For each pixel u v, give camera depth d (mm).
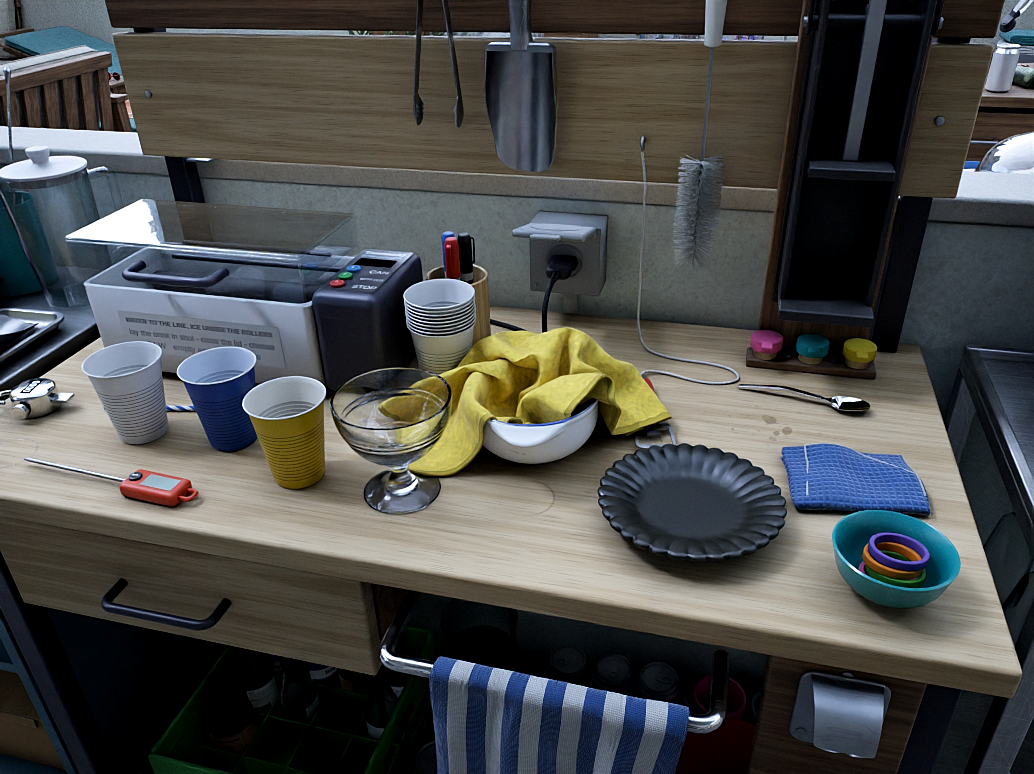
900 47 775
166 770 1113
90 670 1173
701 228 889
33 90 3071
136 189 1170
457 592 677
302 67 960
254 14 943
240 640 846
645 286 1044
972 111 806
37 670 974
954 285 945
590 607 646
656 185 972
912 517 652
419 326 844
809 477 746
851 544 660
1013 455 770
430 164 979
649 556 682
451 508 741
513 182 1016
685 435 832
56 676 982
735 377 929
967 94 800
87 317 1105
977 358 928
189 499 748
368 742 1223
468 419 778
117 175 1166
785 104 847
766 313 946
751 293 1012
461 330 848
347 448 826
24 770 1275
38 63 3095
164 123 1044
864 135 821
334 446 830
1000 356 945
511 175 1012
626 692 1244
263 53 964
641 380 847
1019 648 700
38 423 880
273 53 961
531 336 841
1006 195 894
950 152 829
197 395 783
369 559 687
